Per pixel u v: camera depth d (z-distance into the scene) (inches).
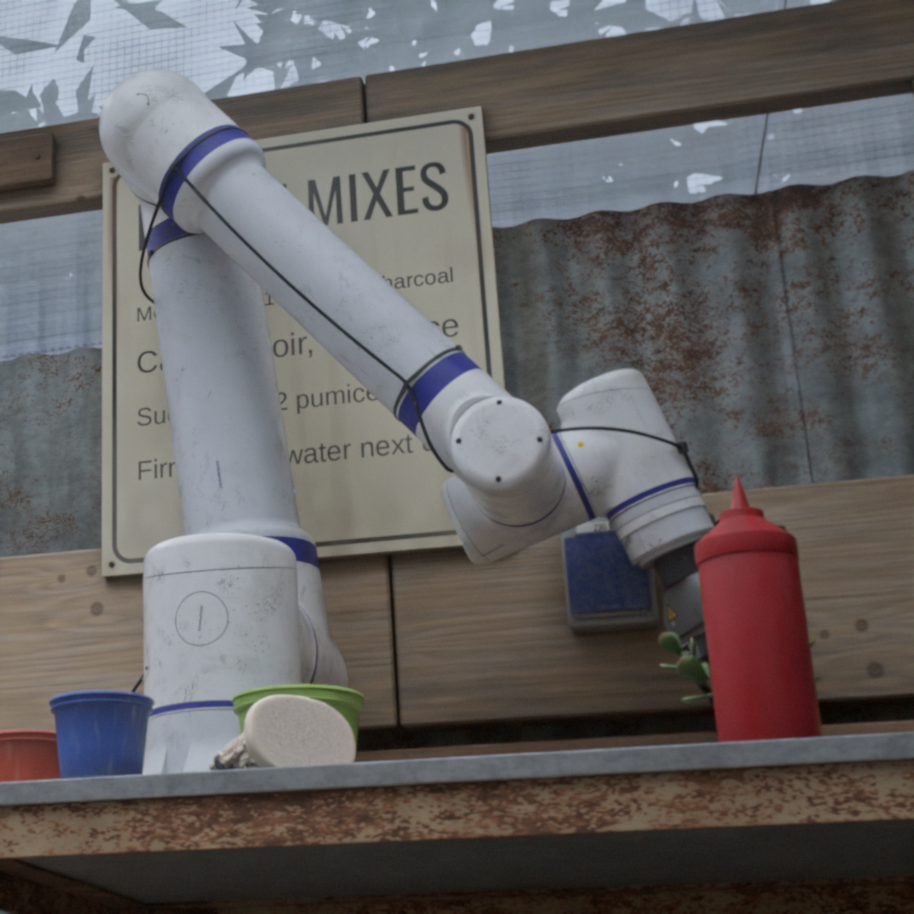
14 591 98.06
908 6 94.43
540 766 57.86
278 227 85.67
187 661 77.23
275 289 85.70
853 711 87.68
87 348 106.39
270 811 60.14
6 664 96.76
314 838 59.41
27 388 106.57
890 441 91.32
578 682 87.74
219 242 87.86
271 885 82.02
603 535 87.51
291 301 85.09
